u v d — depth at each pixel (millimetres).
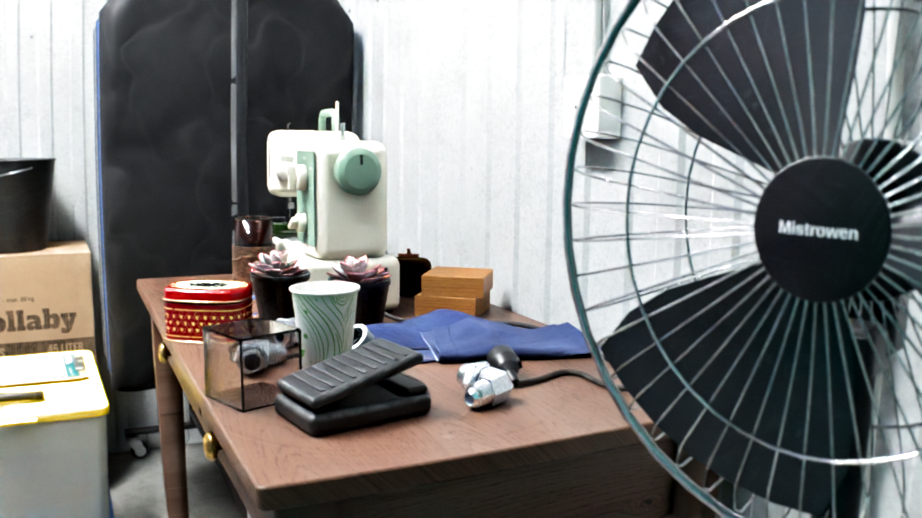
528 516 835
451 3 1569
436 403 895
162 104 1788
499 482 813
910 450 741
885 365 521
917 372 733
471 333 1149
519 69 1353
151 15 1756
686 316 543
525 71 1342
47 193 2316
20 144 2484
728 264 948
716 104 539
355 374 820
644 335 565
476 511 806
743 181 927
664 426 570
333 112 1462
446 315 1215
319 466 713
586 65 1192
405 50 1778
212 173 1857
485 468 757
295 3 1894
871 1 757
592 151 1189
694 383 551
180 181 1835
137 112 1768
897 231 454
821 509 515
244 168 1806
